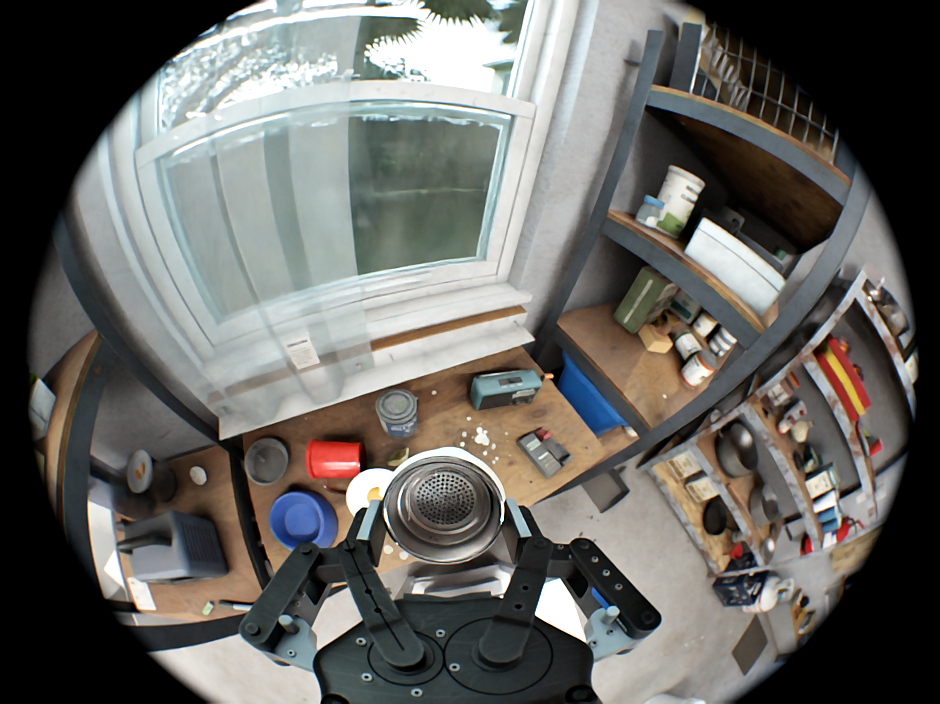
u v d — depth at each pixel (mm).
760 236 686
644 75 181
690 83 145
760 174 255
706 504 1166
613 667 565
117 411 229
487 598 67
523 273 620
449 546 124
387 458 567
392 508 123
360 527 102
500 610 57
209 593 210
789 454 579
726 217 620
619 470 1442
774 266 350
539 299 737
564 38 164
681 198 381
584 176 441
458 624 54
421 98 244
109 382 191
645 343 715
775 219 512
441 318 570
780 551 620
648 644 637
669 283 596
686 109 179
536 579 70
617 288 917
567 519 1224
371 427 611
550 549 91
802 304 175
